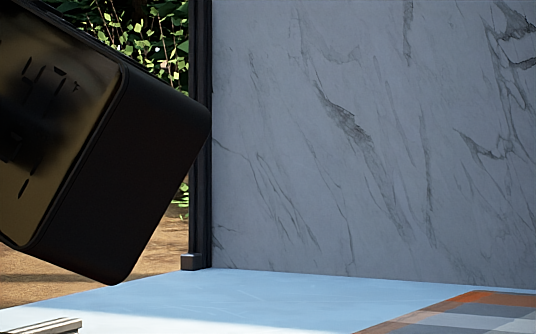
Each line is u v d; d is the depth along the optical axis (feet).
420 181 5.226
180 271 5.499
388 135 5.271
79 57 1.582
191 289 5.032
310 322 4.361
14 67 1.644
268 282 5.210
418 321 4.373
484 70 5.103
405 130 5.241
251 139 5.515
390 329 4.231
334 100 5.357
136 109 1.546
